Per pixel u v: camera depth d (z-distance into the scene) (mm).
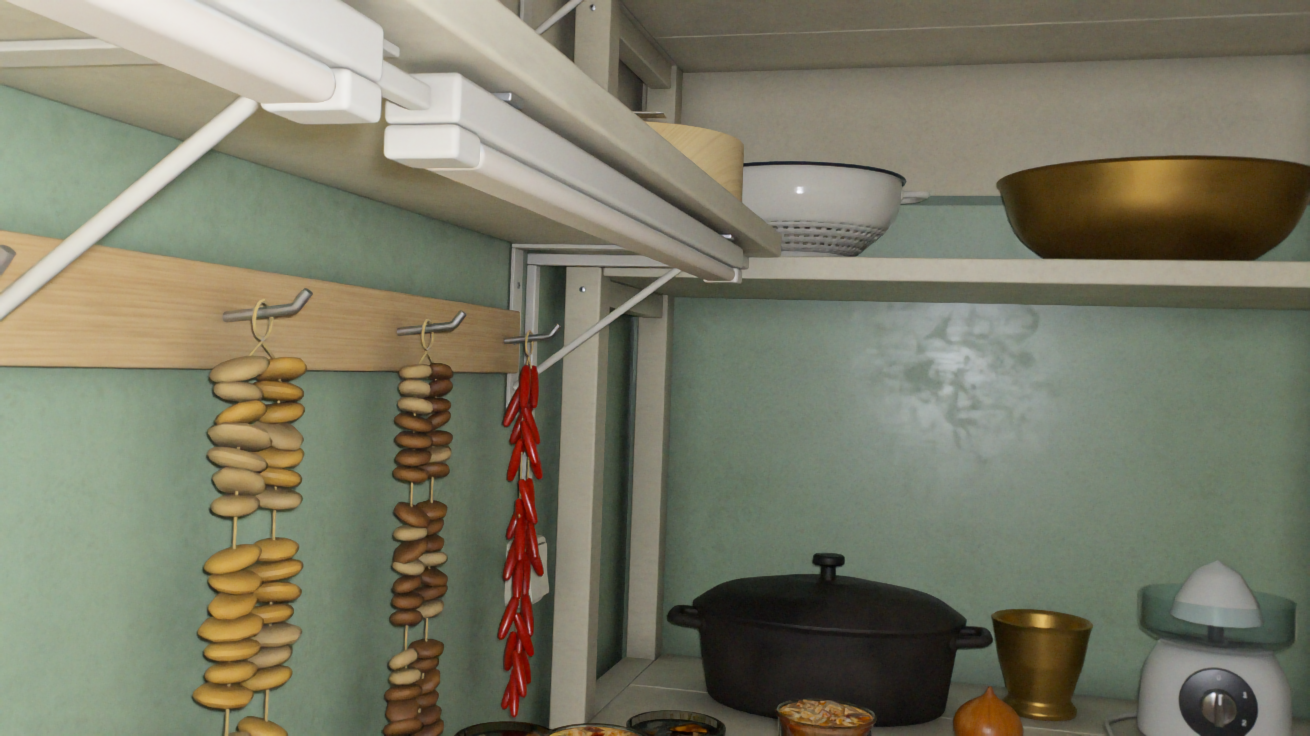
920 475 1515
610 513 1529
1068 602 1470
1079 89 1474
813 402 1549
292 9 345
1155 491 1447
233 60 325
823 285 1285
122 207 457
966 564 1500
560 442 1272
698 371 1587
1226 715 1189
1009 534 1488
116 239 620
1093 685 1462
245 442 652
